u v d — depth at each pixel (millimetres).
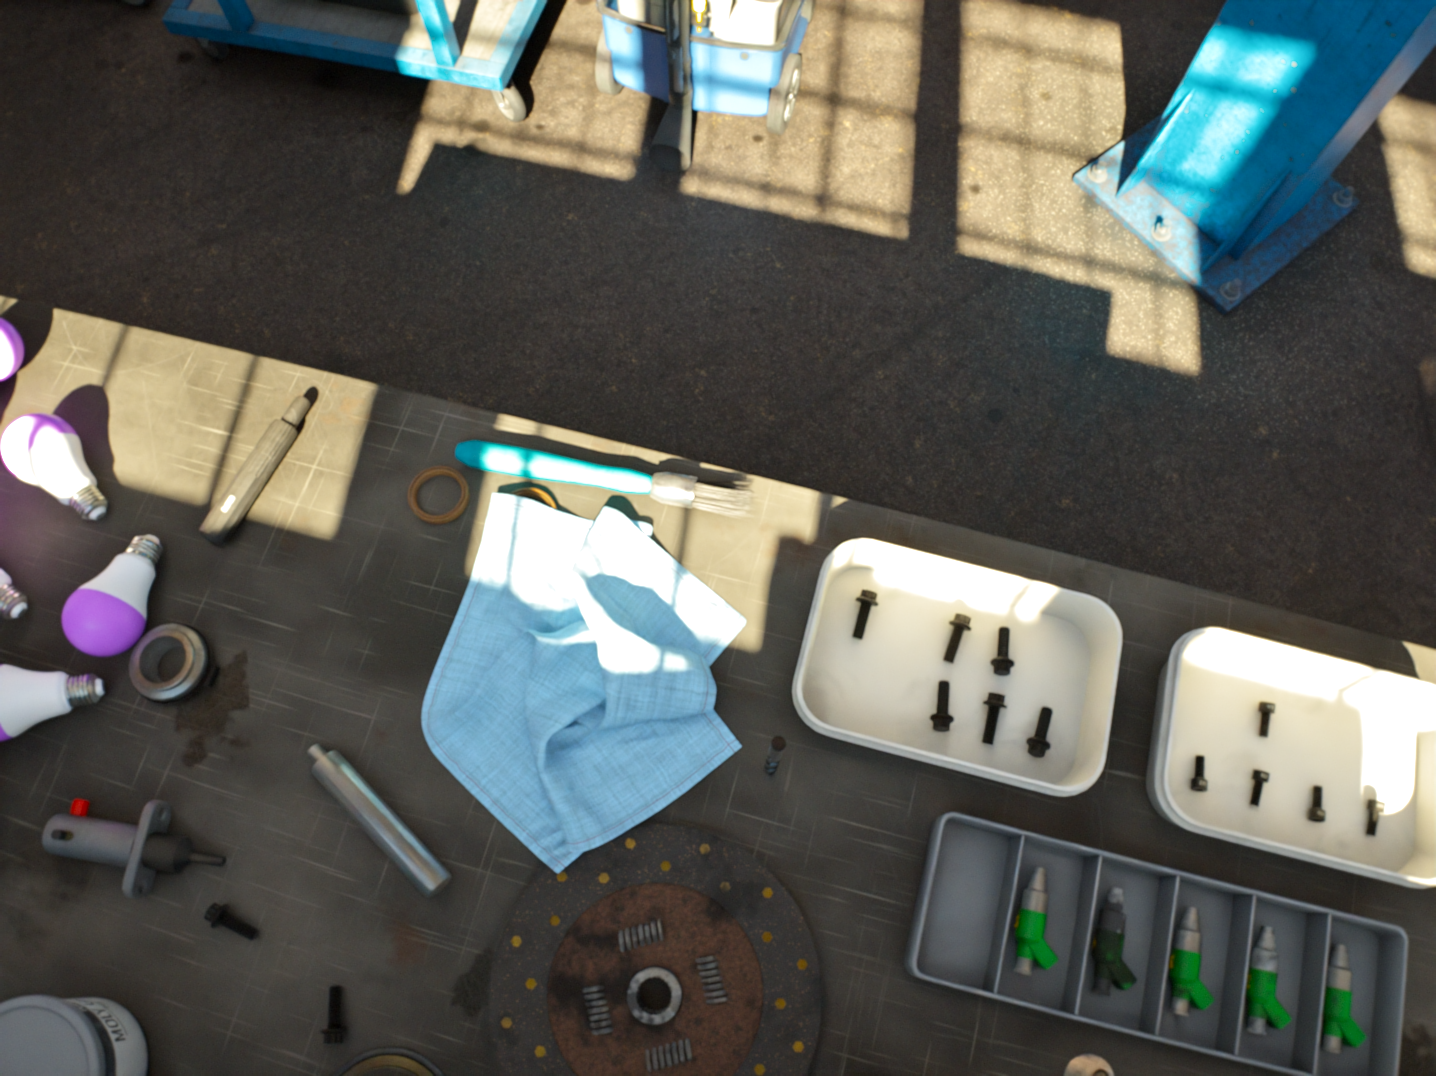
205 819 738
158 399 860
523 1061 669
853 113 2106
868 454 1830
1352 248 1991
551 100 2122
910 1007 692
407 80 2147
